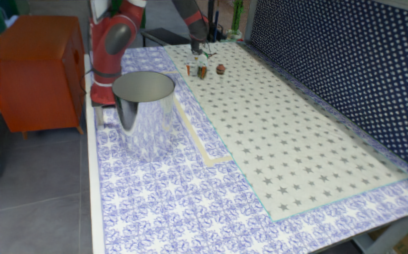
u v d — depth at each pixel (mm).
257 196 953
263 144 1186
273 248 802
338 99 1446
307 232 854
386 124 1216
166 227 831
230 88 1570
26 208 1716
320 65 1529
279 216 893
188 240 802
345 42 1352
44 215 1686
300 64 1684
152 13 5450
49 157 2081
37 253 1500
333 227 877
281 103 1479
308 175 1055
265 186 993
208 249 785
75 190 1854
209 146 1150
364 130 1326
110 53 1146
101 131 1173
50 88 1893
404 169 1128
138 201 899
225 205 913
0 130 2286
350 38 1322
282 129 1287
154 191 938
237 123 1297
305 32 1601
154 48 1967
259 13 2018
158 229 823
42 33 2118
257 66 1850
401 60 1117
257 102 1468
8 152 2091
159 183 968
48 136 2272
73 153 2136
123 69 1662
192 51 1383
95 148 1090
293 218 892
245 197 947
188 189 956
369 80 1261
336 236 851
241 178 1017
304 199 958
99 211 860
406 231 1160
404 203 982
